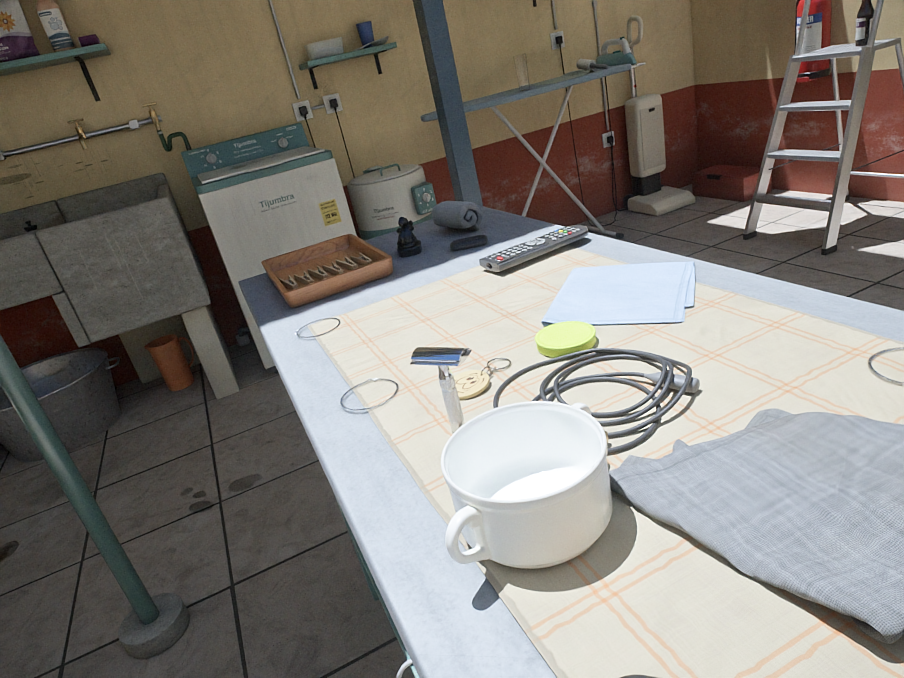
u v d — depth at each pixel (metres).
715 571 0.344
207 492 1.999
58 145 2.646
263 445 2.197
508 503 0.342
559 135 3.617
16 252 2.130
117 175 2.768
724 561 0.348
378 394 0.623
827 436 0.397
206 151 2.772
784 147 3.482
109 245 2.239
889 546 0.317
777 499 0.361
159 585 1.642
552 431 0.433
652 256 0.814
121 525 1.935
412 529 0.432
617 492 0.410
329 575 1.541
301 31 2.898
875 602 0.283
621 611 0.333
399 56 3.114
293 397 0.665
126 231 2.248
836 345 0.527
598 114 3.682
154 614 1.456
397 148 3.249
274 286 1.077
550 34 3.400
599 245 0.901
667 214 3.640
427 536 0.423
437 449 0.511
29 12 2.476
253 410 2.467
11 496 2.255
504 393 0.570
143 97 2.720
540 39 3.393
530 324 0.699
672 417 0.481
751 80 3.522
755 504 0.363
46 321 2.824
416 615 0.364
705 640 0.308
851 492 0.347
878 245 2.615
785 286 0.651
